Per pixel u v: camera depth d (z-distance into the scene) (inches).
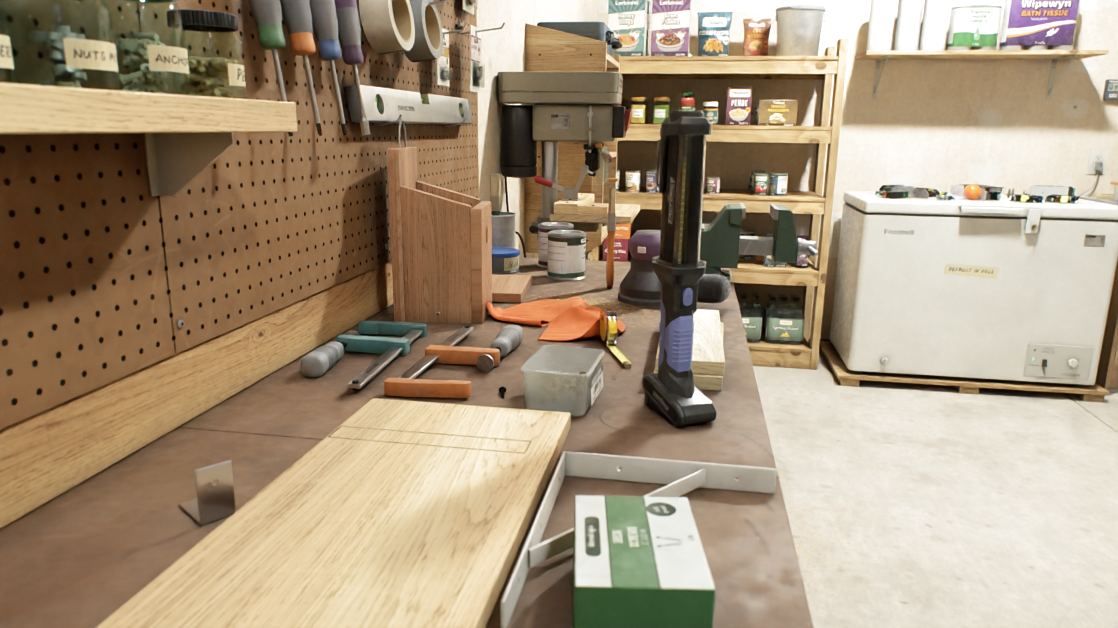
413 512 25.17
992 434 127.93
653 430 34.24
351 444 30.45
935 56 153.98
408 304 52.09
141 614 19.78
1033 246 140.15
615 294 62.11
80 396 28.17
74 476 28.08
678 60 151.85
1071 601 82.52
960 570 88.08
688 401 34.86
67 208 26.93
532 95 85.76
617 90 84.78
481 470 28.30
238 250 37.24
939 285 144.45
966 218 140.98
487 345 47.18
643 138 156.41
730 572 23.34
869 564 89.06
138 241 30.48
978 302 143.97
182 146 30.75
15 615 20.87
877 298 146.90
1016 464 116.47
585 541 20.42
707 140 154.39
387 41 48.07
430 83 62.55
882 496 105.70
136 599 20.39
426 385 37.61
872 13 153.52
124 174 29.54
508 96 86.23
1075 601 82.53
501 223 73.99
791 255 65.73
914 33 152.87
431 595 20.74
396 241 51.11
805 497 105.12
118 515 26.24
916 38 153.30
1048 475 112.86
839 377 150.79
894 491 107.21
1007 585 85.28
